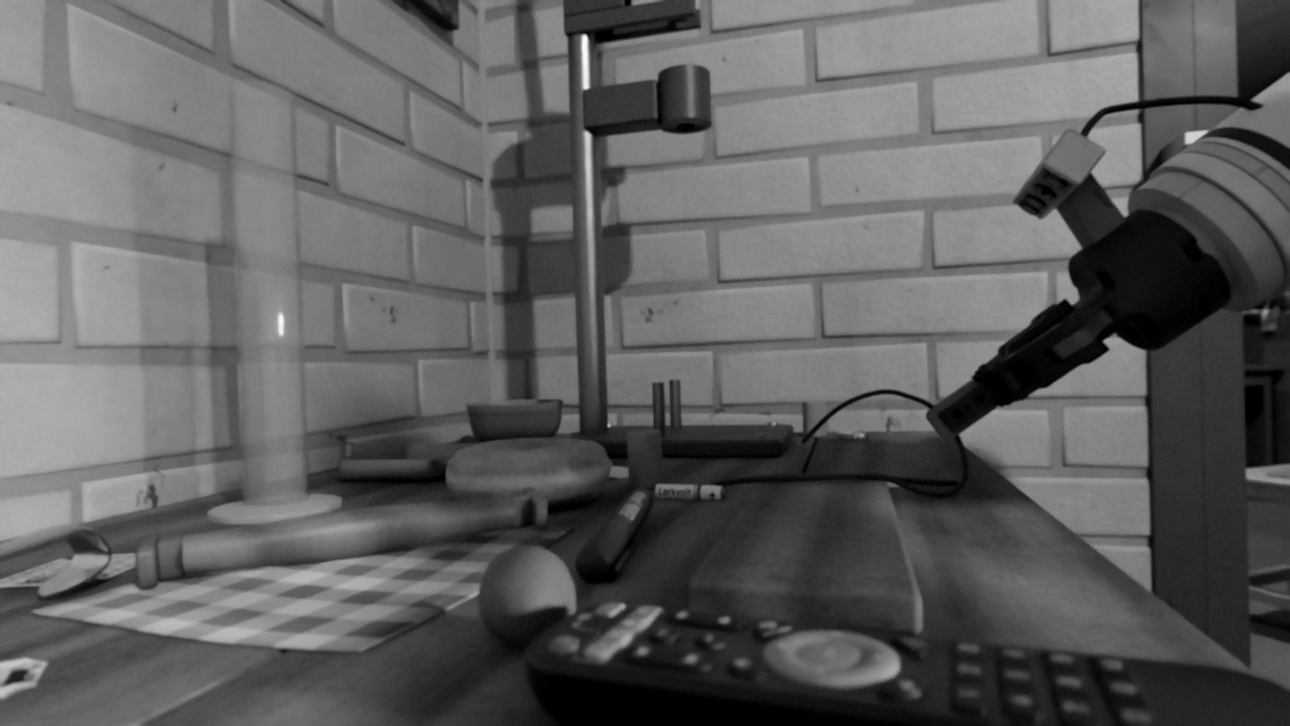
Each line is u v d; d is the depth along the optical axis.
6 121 0.416
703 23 0.899
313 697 0.194
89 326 0.457
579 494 0.432
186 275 0.527
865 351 0.854
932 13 0.827
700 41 0.900
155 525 0.424
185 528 0.414
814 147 0.867
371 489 0.531
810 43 0.866
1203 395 0.760
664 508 0.431
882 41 0.842
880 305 0.847
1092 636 0.218
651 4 0.709
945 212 0.827
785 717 0.149
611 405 0.936
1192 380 0.762
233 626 0.246
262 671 0.212
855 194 0.854
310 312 0.651
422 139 0.829
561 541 0.358
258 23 0.598
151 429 0.497
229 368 0.565
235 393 0.570
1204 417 0.760
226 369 0.562
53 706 0.193
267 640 0.232
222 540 0.306
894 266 0.843
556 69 0.949
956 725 0.136
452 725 0.177
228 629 0.243
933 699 0.144
